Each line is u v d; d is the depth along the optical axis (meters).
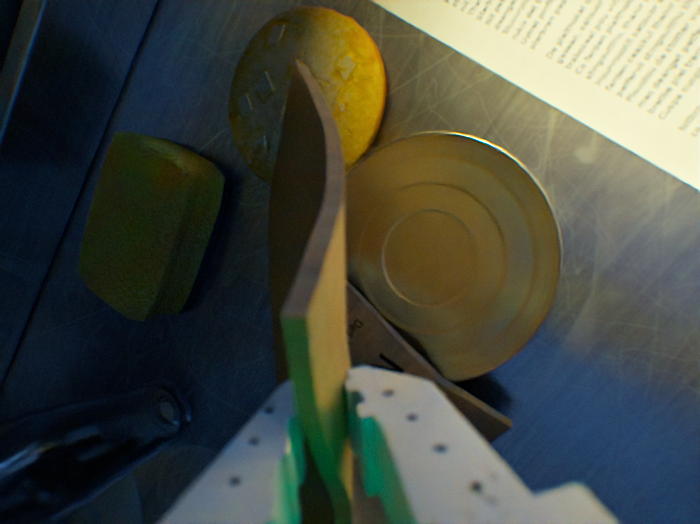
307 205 0.158
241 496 0.071
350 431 0.103
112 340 0.321
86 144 0.303
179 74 0.278
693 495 0.184
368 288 0.212
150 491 0.316
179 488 0.305
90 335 0.331
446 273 0.197
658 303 0.184
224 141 0.268
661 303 0.184
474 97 0.208
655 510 0.190
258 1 0.251
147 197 0.249
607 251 0.190
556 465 0.205
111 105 0.299
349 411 0.101
